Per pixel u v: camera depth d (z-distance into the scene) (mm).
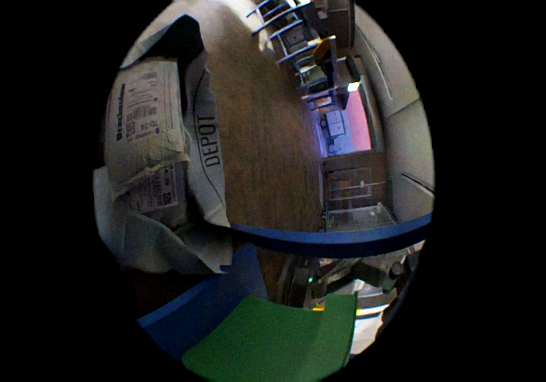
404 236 86
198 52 183
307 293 565
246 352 92
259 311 187
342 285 642
